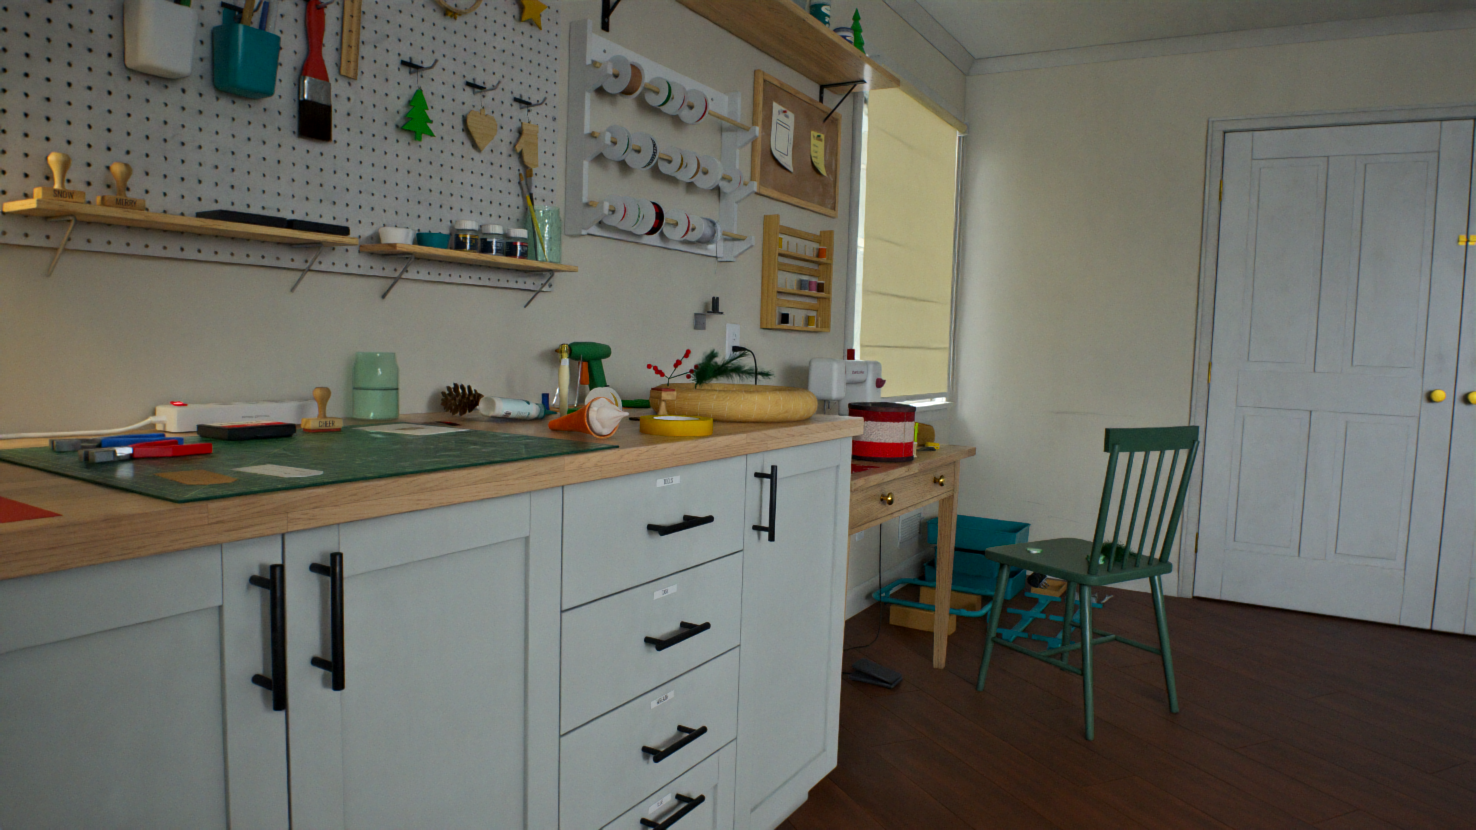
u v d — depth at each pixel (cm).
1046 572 260.9
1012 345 435.5
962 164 443.0
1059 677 297.4
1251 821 205.0
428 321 173.9
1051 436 428.3
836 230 325.9
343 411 159.2
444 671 106.4
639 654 138.4
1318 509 373.7
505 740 115.9
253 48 130.6
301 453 109.0
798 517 183.3
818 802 210.7
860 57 276.2
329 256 151.7
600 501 127.9
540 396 201.9
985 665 282.2
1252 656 322.4
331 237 140.7
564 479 117.4
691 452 142.4
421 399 173.8
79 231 118.6
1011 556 271.7
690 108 230.0
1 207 110.6
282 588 82.2
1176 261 396.9
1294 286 374.4
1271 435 381.6
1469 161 340.7
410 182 164.7
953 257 434.9
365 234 157.4
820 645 196.8
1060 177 420.1
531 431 146.7
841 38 264.1
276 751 87.3
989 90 434.6
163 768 78.6
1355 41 357.6
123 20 121.0
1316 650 330.2
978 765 232.0
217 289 138.3
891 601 352.6
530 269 187.8
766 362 288.6
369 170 157.1
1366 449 364.0
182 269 133.4
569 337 208.8
